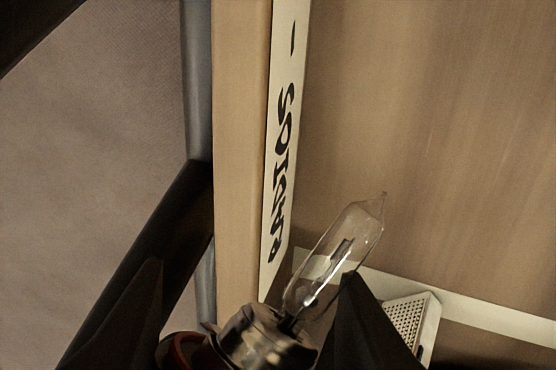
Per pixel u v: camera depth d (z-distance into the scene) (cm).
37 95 50.9
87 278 68.0
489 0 17.1
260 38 15.2
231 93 16.7
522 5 16.8
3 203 63.9
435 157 21.6
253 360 10.8
